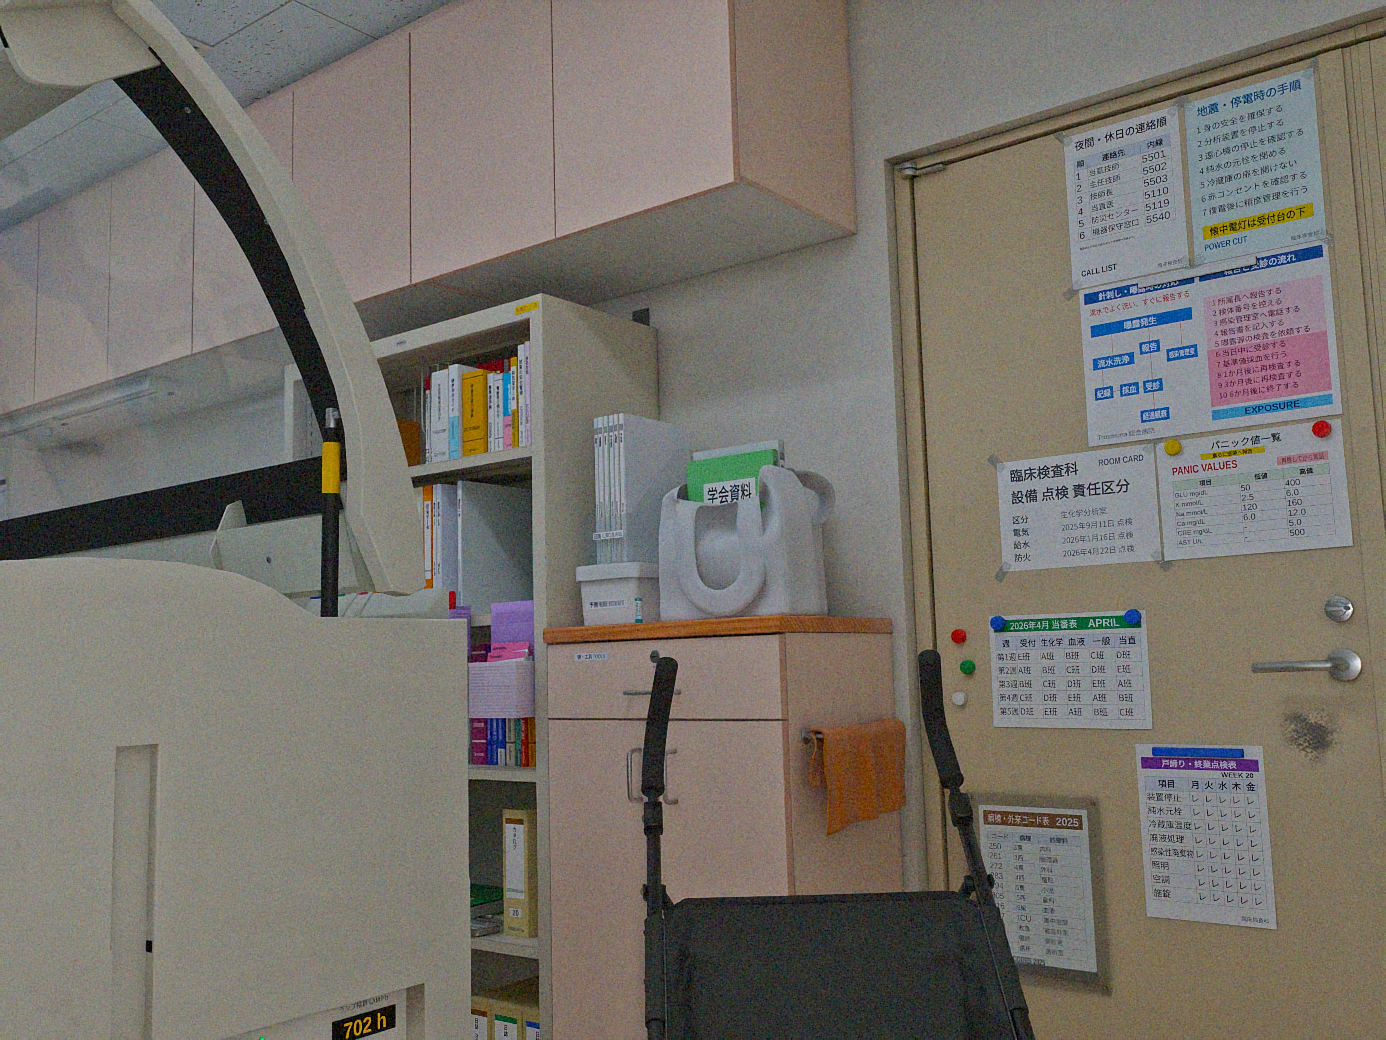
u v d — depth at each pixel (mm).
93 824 1061
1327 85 2102
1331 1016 2002
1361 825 1995
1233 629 2134
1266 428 2125
